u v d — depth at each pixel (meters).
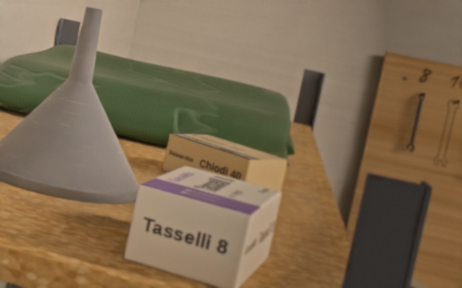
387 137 2.212
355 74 2.257
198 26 2.330
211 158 0.790
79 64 0.692
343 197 2.269
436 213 2.194
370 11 2.247
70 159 0.660
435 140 2.191
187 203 0.520
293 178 0.925
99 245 0.551
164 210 0.525
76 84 0.691
